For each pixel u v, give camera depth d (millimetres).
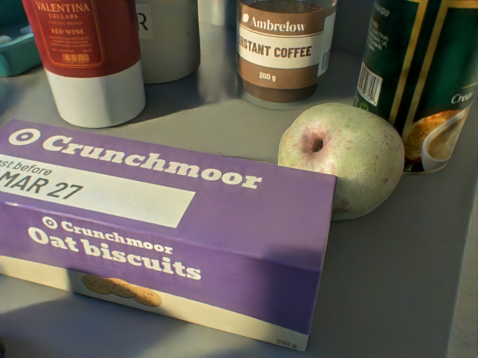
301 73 368
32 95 406
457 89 278
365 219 284
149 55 407
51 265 226
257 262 181
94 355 210
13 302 233
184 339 217
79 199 205
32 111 384
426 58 266
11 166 224
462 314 641
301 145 252
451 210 291
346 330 222
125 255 203
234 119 378
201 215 198
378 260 257
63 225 202
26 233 214
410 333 221
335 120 245
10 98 401
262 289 191
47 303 232
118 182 215
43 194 208
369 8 456
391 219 284
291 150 254
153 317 226
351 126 236
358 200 241
